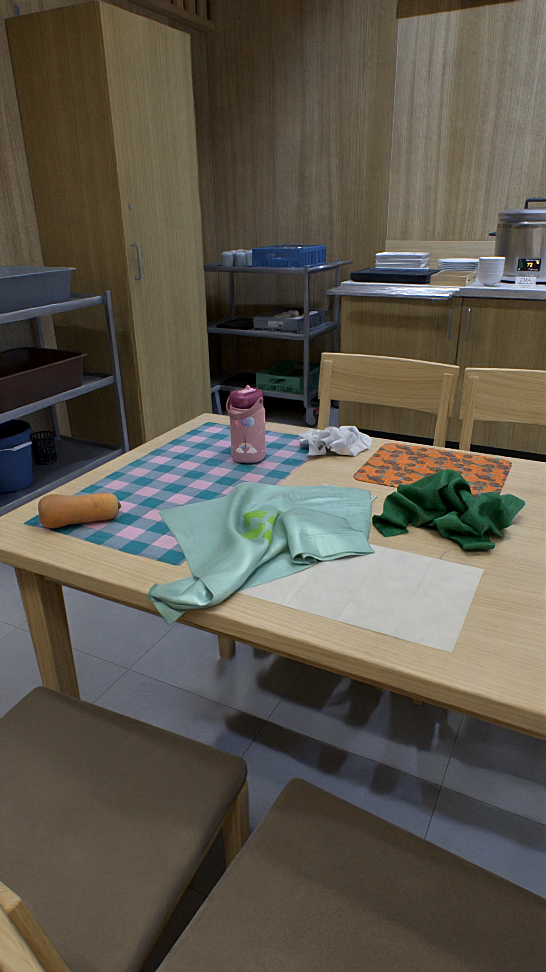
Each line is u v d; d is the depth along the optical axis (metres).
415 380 1.800
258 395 1.251
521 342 2.843
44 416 3.066
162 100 2.700
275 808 0.876
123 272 2.709
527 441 2.997
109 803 0.887
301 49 3.439
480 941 0.713
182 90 2.805
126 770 0.939
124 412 2.849
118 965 0.699
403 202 3.496
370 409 3.307
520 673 0.712
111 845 0.828
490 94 3.121
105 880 0.785
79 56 2.420
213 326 3.946
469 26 3.055
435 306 2.956
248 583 0.888
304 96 3.523
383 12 3.197
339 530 0.986
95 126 2.503
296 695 1.690
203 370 3.359
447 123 3.253
